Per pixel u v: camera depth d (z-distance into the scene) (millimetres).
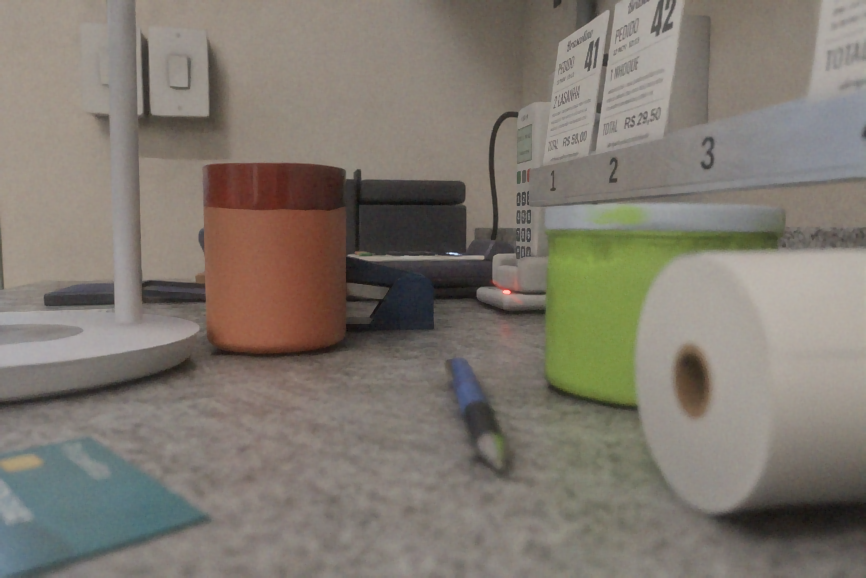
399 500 171
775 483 142
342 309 388
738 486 148
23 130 911
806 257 160
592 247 260
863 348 140
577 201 422
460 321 502
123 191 366
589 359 263
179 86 903
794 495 147
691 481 167
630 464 197
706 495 160
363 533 152
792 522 157
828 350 138
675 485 174
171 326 366
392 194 808
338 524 157
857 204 443
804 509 165
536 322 496
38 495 170
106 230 945
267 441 218
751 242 247
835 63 233
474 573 134
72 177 929
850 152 218
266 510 165
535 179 491
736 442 148
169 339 322
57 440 219
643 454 206
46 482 179
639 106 365
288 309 358
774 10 514
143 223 954
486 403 232
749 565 137
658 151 330
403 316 461
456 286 657
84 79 881
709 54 594
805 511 163
